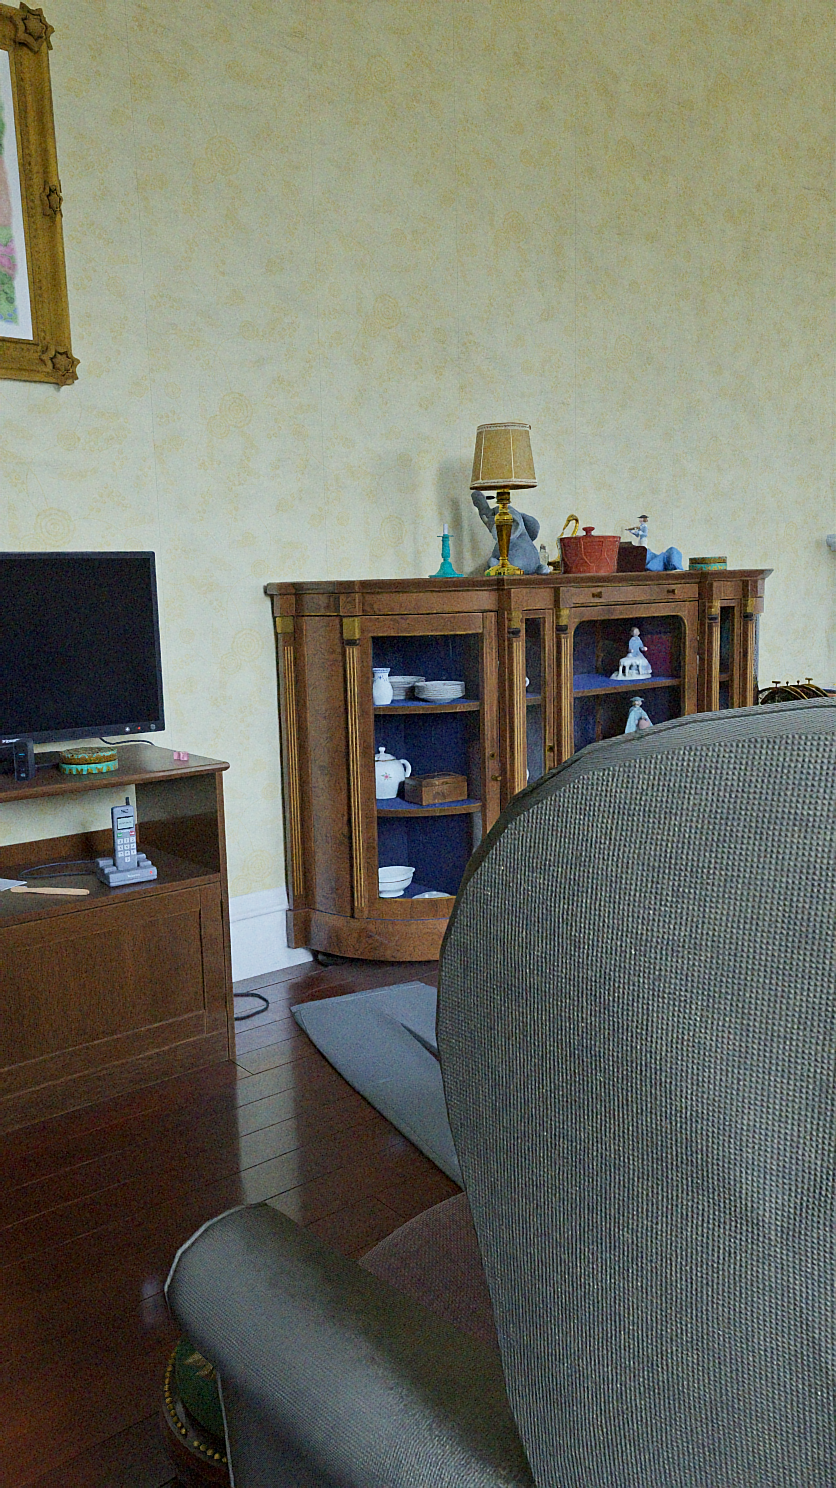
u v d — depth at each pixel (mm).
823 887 464
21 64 2612
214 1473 1320
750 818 481
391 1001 2986
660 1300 520
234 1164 2200
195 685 3061
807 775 470
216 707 3108
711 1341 507
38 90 2627
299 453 3198
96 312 2798
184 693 3043
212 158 2953
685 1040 496
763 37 4295
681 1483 534
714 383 4321
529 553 3412
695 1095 495
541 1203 562
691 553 4335
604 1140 531
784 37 4372
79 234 2756
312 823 3215
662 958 501
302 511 3222
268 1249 872
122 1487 1438
